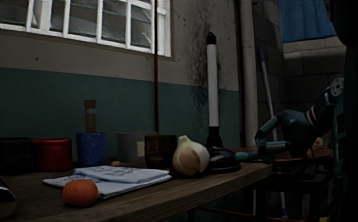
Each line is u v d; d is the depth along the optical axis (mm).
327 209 1952
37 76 788
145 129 1110
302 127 538
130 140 849
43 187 506
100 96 961
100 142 769
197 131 1354
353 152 190
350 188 228
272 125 584
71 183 400
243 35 1677
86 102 783
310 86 2153
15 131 728
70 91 873
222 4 1583
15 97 732
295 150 543
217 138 706
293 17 1668
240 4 1688
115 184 505
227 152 685
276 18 2228
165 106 1199
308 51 2160
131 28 2017
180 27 1293
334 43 2022
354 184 219
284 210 1758
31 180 560
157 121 1129
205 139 1399
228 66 1590
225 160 665
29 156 635
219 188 556
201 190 513
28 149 628
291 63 2253
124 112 1036
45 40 812
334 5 144
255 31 1898
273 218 824
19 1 2771
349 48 176
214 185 545
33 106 775
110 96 992
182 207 471
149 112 1130
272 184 899
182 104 1281
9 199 315
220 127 1503
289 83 2265
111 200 442
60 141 690
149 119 1128
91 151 754
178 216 1229
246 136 1664
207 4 1468
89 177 588
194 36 1369
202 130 1384
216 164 660
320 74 2101
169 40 1250
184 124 1286
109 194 450
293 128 539
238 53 1696
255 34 1894
